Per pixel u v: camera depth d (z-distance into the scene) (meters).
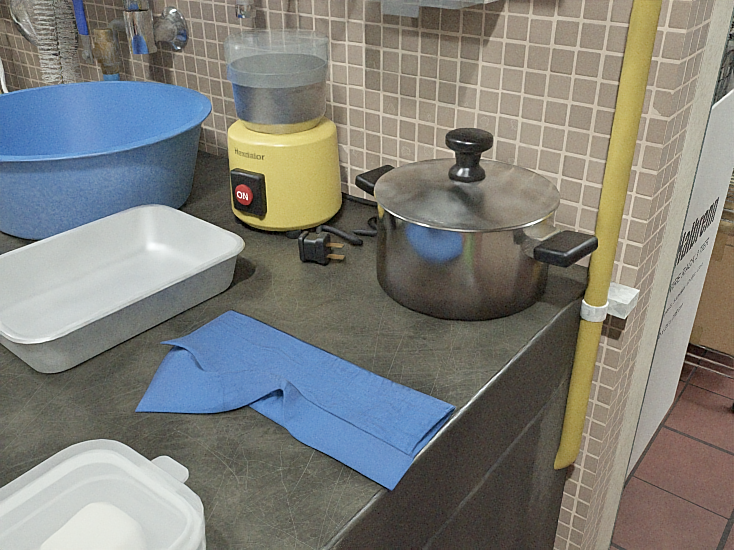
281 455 0.465
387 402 0.500
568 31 0.618
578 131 0.648
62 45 1.009
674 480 1.489
